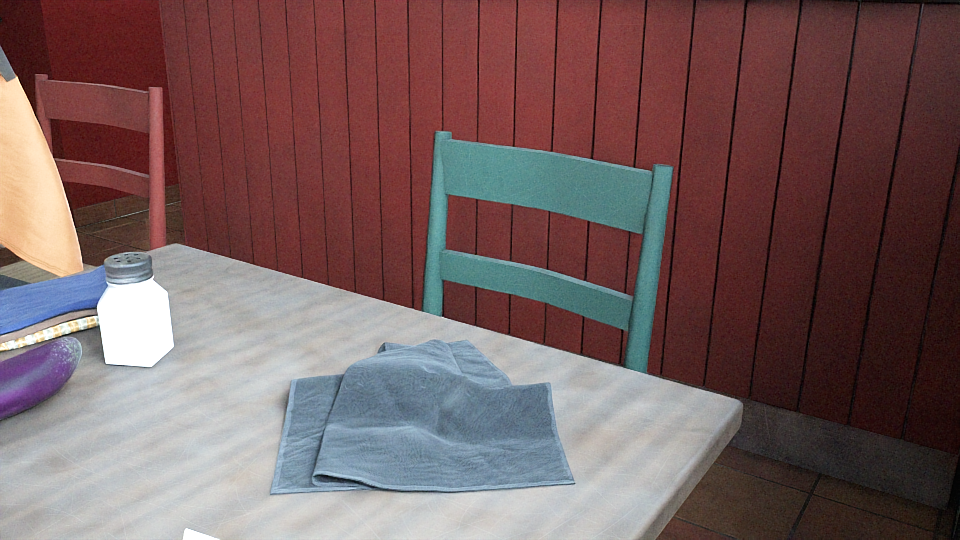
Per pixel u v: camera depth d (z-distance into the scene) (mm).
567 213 1180
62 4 3444
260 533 548
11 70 962
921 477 1845
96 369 764
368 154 2428
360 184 2476
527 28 2047
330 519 563
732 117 1843
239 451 639
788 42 1738
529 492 594
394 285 2513
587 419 691
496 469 618
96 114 1791
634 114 1961
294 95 2520
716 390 2042
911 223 1708
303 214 2638
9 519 559
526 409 663
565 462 628
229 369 767
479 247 2306
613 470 621
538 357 799
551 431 664
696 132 1893
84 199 3689
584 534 551
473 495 590
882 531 1766
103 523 556
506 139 2166
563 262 2174
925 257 1711
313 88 2472
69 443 647
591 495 592
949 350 1735
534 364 784
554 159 1172
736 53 1800
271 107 2584
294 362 782
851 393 1868
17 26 3500
